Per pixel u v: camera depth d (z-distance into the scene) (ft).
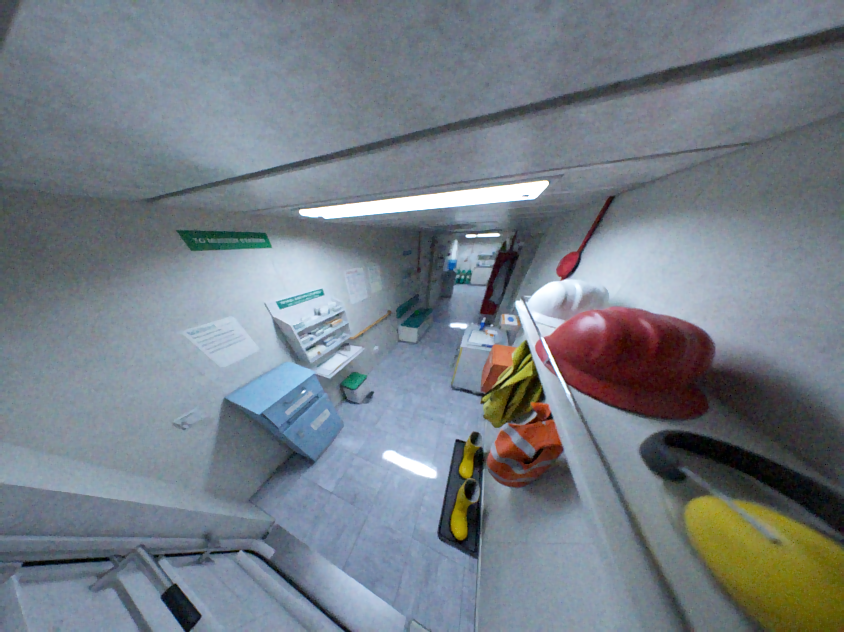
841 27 0.504
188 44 0.462
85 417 2.023
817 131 0.868
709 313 1.075
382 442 5.351
